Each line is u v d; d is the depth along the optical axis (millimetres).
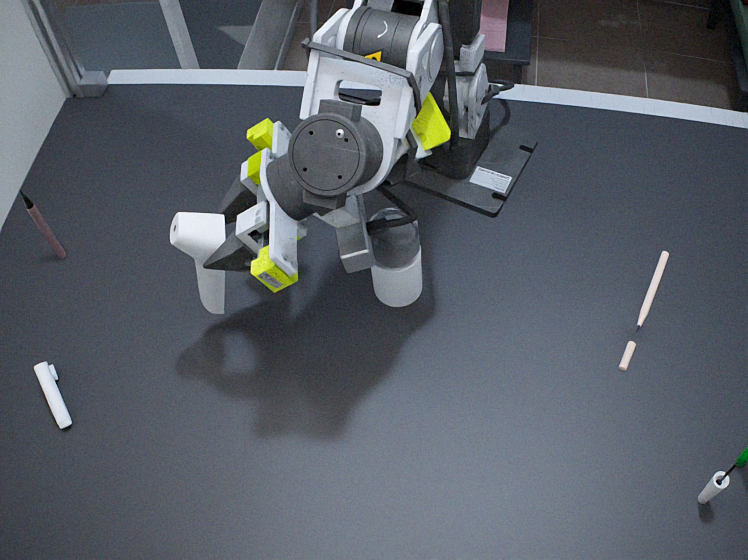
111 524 710
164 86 1017
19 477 739
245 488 723
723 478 625
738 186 865
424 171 892
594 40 2216
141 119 987
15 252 890
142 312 832
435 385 765
